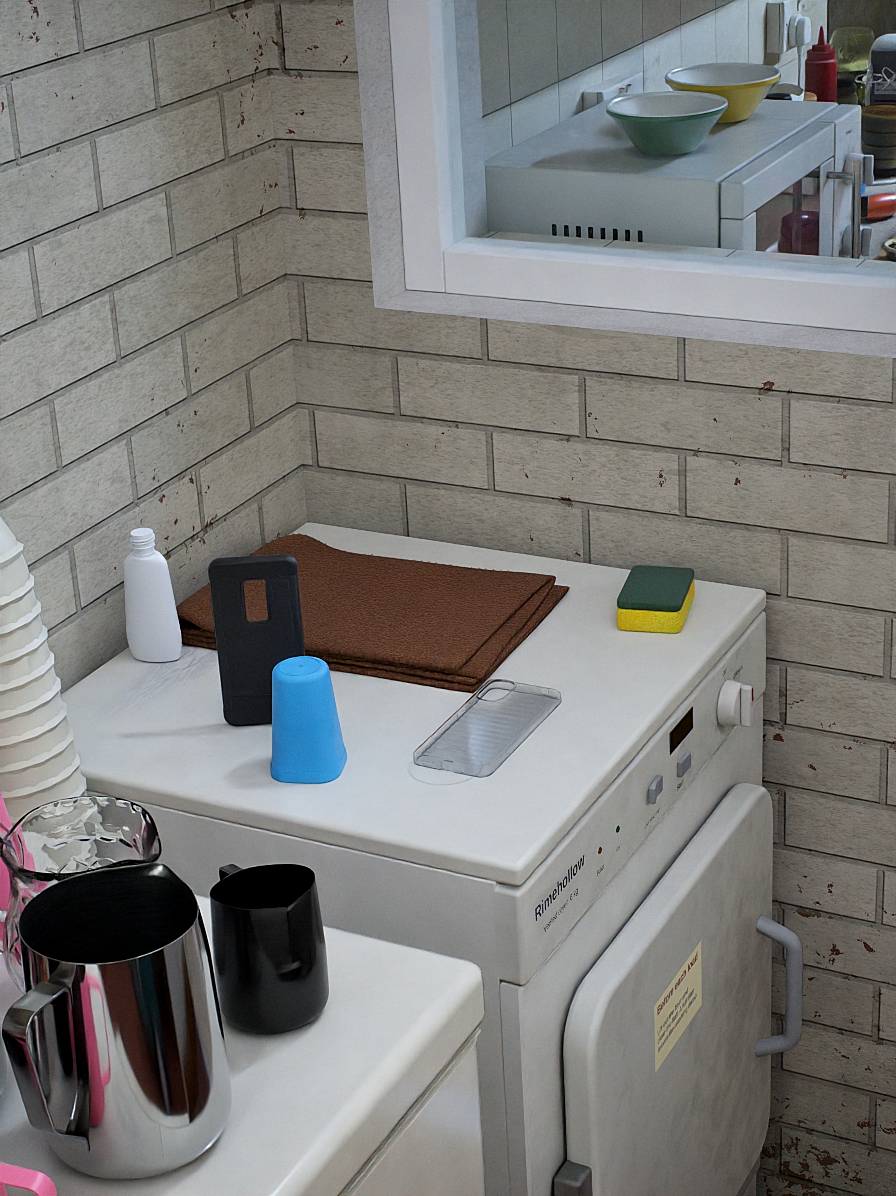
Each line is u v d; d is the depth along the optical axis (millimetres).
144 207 2146
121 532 2191
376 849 1823
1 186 1947
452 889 1802
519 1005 1818
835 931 2402
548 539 2376
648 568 2220
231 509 2370
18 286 1989
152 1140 1401
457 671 2061
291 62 2293
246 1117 1480
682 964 2063
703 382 2215
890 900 2353
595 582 2274
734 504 2253
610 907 1970
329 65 2273
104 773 1946
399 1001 1596
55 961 1355
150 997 1366
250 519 2408
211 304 2277
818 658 2278
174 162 2180
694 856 2096
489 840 1801
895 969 2384
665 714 2015
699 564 2300
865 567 2212
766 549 2256
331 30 2256
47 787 1852
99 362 2116
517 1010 1820
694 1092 2154
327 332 2405
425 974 1626
